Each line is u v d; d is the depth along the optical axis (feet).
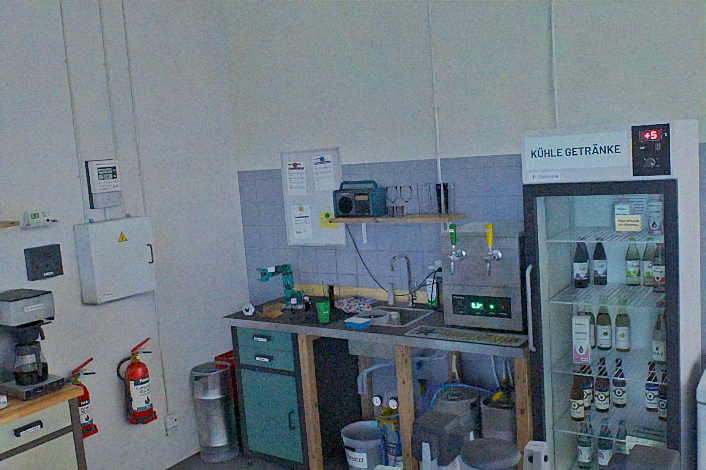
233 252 15.009
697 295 9.765
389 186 12.951
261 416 12.958
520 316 10.289
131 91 12.706
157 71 13.243
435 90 12.097
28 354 9.824
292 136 14.083
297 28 13.620
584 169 8.782
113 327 12.455
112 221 11.958
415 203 12.689
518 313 10.300
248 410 13.134
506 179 11.628
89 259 11.626
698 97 9.802
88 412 11.547
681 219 8.536
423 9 12.032
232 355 14.765
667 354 8.528
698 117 9.840
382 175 13.003
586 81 10.655
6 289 10.567
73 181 11.761
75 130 11.732
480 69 11.604
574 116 10.837
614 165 8.563
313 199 13.946
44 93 11.296
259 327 12.392
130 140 12.737
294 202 14.237
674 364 8.497
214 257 14.539
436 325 11.196
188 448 13.959
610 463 2.519
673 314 8.421
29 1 11.052
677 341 8.439
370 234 13.350
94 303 11.729
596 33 10.465
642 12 10.054
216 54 14.537
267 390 12.768
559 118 10.975
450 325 11.076
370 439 13.030
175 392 13.671
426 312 12.222
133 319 12.822
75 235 11.760
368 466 12.267
